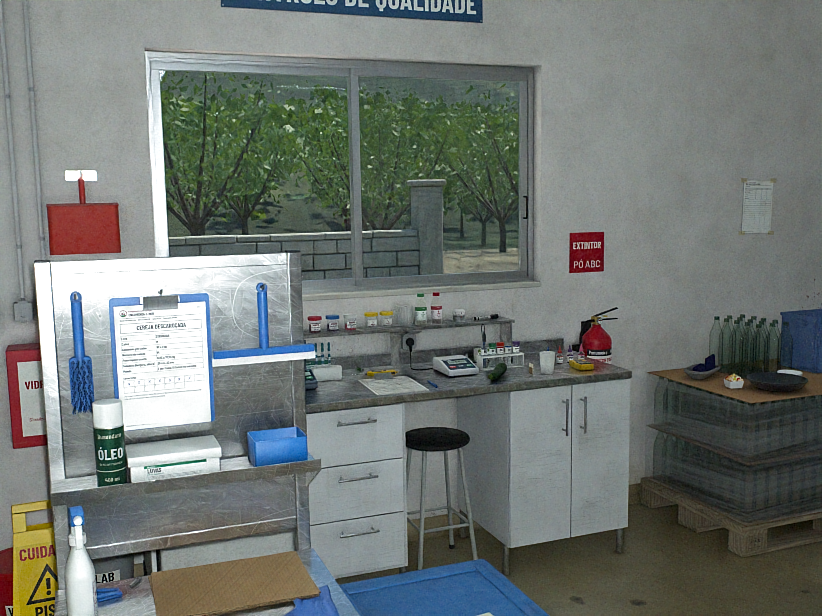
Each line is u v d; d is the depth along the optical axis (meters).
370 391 3.645
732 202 4.848
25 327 3.599
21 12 3.457
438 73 4.222
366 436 3.554
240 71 3.914
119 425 1.945
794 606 3.588
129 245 3.710
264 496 2.227
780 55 4.849
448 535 4.396
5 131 3.486
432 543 4.298
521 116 4.413
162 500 2.133
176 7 3.666
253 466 2.091
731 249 4.885
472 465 4.192
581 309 4.572
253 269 2.147
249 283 2.148
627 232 4.619
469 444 4.209
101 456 1.934
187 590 2.024
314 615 1.909
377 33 3.995
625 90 4.511
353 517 3.576
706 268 4.837
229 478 2.019
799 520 4.176
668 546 4.215
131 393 2.050
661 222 4.691
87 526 2.075
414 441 3.887
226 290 2.129
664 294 4.754
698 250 4.802
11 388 3.450
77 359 1.989
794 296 5.094
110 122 3.625
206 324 2.096
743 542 4.063
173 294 2.061
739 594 3.702
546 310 4.495
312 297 4.027
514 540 3.873
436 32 4.098
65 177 3.585
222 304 2.130
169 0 3.652
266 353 2.130
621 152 4.547
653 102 4.582
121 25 3.596
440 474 4.384
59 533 2.042
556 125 4.389
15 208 3.514
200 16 3.705
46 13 3.490
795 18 4.856
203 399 2.113
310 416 3.456
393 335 4.132
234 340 2.151
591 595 3.716
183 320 2.074
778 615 3.514
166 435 2.118
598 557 4.101
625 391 3.996
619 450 4.023
